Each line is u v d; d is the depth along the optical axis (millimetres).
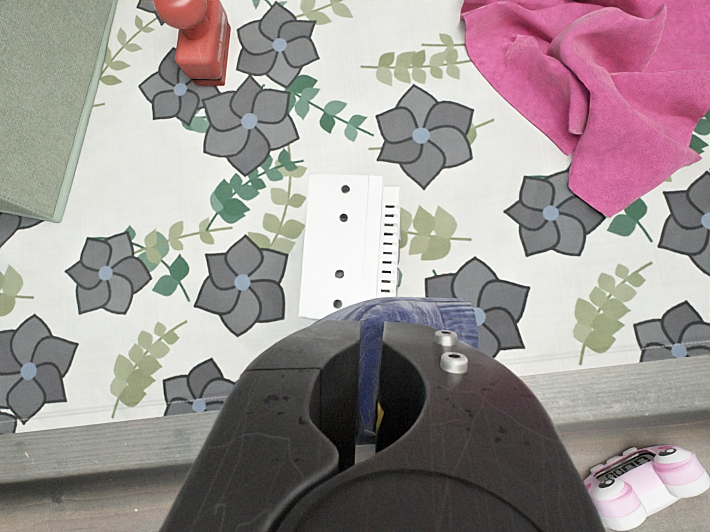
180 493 72
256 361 112
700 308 342
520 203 364
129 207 391
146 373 370
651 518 327
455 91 381
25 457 370
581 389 342
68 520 360
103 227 390
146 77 406
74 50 375
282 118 390
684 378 337
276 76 396
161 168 393
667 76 343
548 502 72
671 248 350
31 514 363
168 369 369
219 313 372
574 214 359
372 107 385
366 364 159
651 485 290
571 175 358
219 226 382
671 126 359
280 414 91
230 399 95
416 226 368
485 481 76
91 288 383
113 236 388
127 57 410
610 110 321
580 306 349
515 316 352
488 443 84
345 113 386
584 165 353
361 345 166
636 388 339
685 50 367
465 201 368
